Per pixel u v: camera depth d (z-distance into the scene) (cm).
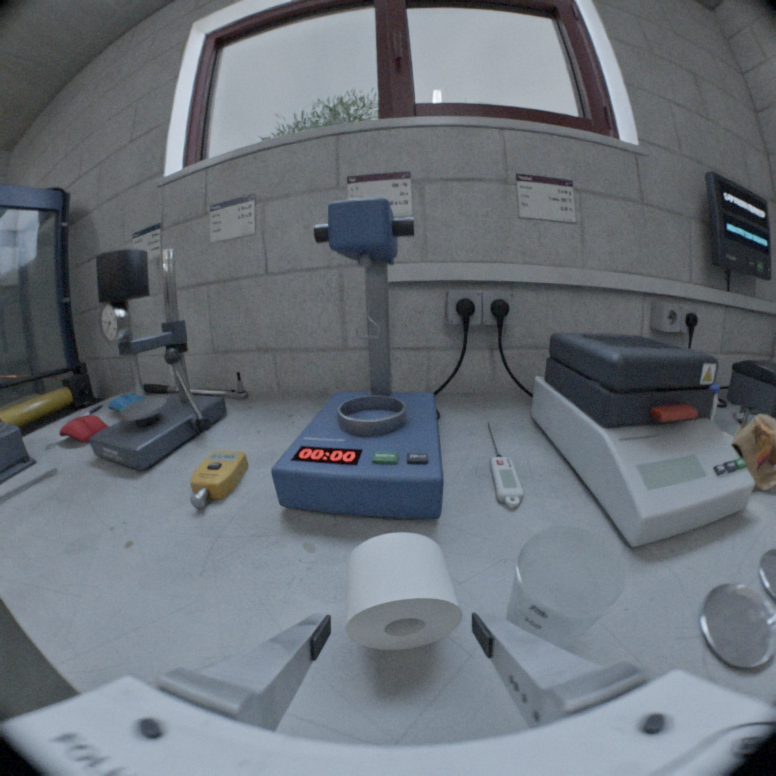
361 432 35.7
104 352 83.0
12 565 11.2
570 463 34.1
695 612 10.4
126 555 19.6
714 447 21.2
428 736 8.6
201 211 66.0
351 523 28.6
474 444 44.1
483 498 31.4
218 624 15.5
